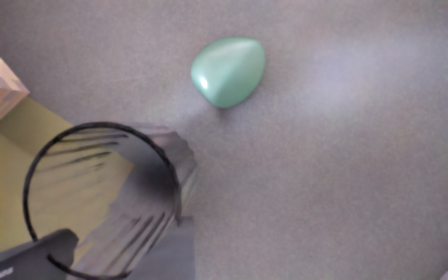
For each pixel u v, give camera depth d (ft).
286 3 0.827
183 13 0.833
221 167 0.843
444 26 0.822
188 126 0.841
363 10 0.824
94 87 0.843
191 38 0.834
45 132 0.848
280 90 0.834
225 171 0.843
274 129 0.837
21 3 0.840
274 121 0.837
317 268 0.846
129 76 0.840
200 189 0.846
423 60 0.825
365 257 0.843
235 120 0.839
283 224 0.844
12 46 0.844
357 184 0.838
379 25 0.825
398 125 0.831
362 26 0.825
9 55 0.844
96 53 0.840
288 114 0.836
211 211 0.847
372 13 0.824
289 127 0.836
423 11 0.821
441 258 0.839
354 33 0.826
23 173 0.852
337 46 0.828
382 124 0.832
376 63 0.828
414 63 0.826
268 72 0.833
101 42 0.839
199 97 0.838
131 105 0.842
